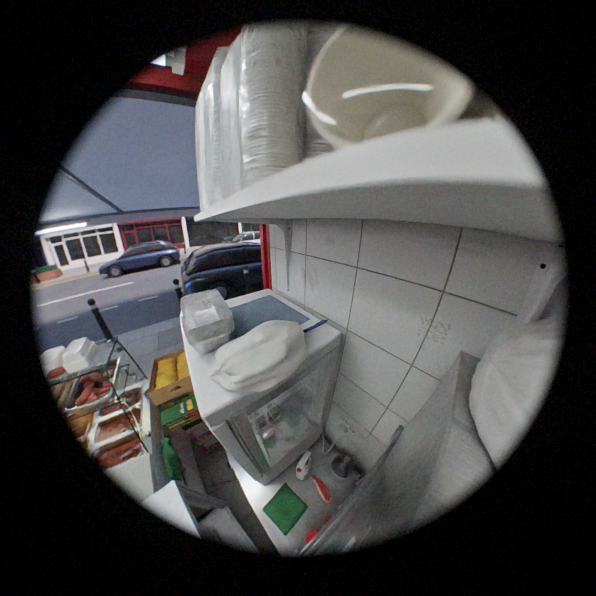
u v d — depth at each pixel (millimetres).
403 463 166
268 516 427
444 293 260
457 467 86
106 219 1730
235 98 168
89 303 1807
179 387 815
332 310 507
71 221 1379
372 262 364
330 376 507
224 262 3995
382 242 333
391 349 373
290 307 580
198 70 307
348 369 511
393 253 321
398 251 311
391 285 341
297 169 84
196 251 3989
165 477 513
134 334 2521
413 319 317
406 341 339
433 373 298
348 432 581
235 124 185
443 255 248
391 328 363
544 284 133
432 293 277
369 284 385
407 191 60
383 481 183
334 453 685
